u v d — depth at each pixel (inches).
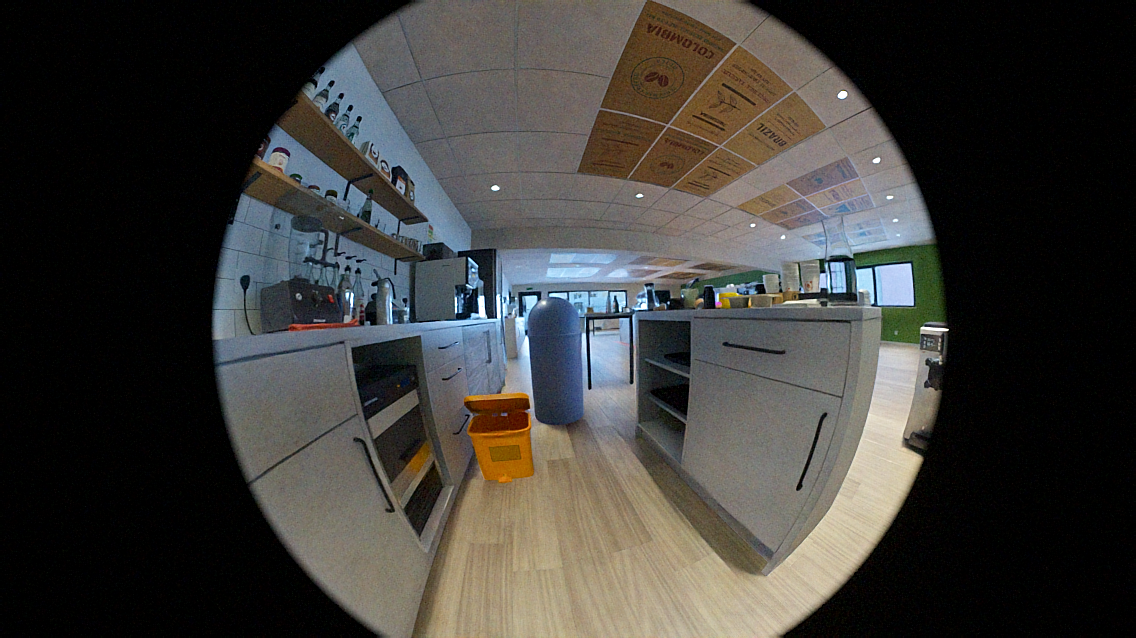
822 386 12.74
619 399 86.56
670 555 20.15
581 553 22.57
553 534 26.37
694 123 47.91
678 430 48.13
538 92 38.78
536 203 107.97
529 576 18.14
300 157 11.13
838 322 11.40
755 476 19.00
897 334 75.30
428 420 29.12
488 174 75.71
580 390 71.67
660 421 54.53
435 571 15.50
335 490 7.81
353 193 28.31
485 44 20.65
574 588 16.51
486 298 106.90
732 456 23.56
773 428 17.94
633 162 74.48
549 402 66.88
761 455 18.88
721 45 17.67
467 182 78.70
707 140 54.66
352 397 13.08
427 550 15.82
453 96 33.62
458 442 37.37
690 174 78.53
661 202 108.11
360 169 24.22
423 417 27.76
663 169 77.58
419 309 61.11
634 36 21.15
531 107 44.19
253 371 3.67
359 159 21.67
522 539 24.91
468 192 86.54
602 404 82.61
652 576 17.23
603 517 29.92
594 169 80.28
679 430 48.18
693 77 30.15
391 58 14.32
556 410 66.85
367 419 15.48
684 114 44.90
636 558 20.77
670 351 55.74
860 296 12.90
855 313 9.57
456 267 63.10
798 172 54.10
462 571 16.91
